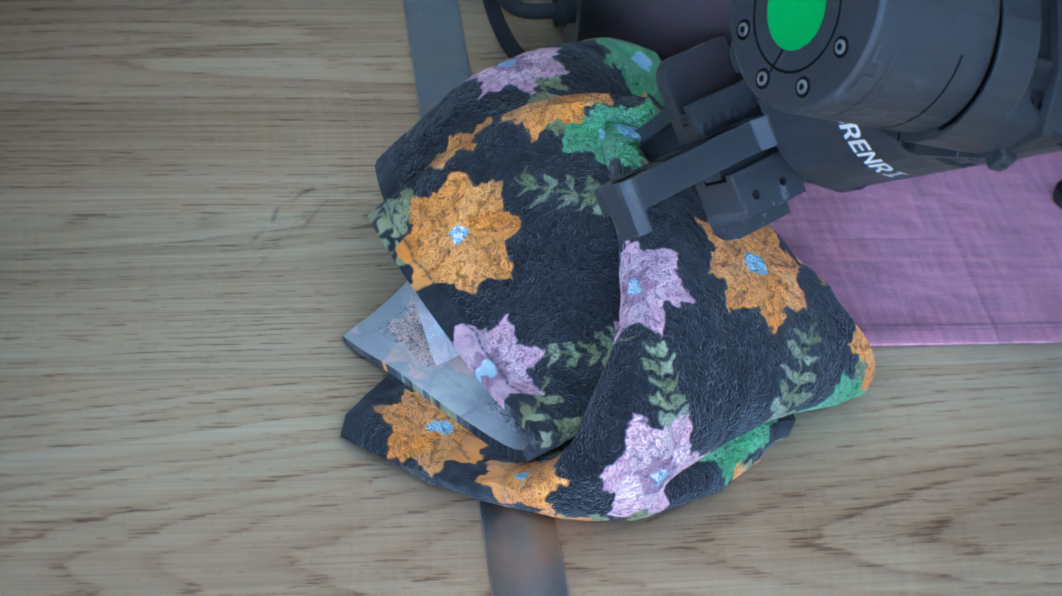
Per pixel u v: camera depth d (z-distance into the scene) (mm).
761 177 646
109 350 722
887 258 799
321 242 780
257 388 714
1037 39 536
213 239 776
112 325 733
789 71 536
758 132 637
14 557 643
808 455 711
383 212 722
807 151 630
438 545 663
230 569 647
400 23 905
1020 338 767
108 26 885
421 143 763
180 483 675
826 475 704
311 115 844
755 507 689
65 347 722
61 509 661
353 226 789
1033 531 690
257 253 771
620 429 651
